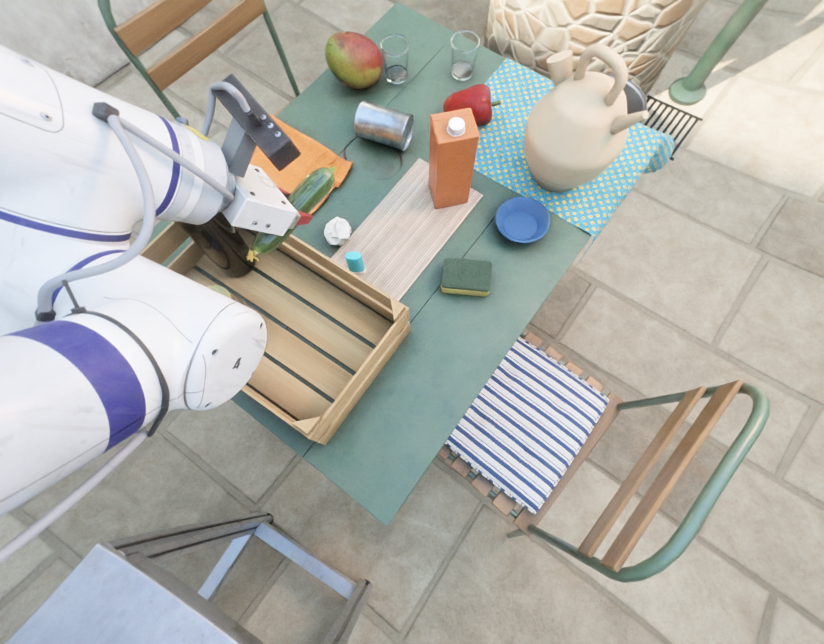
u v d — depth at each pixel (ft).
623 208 5.985
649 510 2.156
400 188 3.173
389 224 3.070
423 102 3.456
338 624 3.043
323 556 4.568
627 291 5.564
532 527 3.187
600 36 5.344
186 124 1.565
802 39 6.843
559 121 2.589
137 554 2.445
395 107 3.441
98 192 1.261
